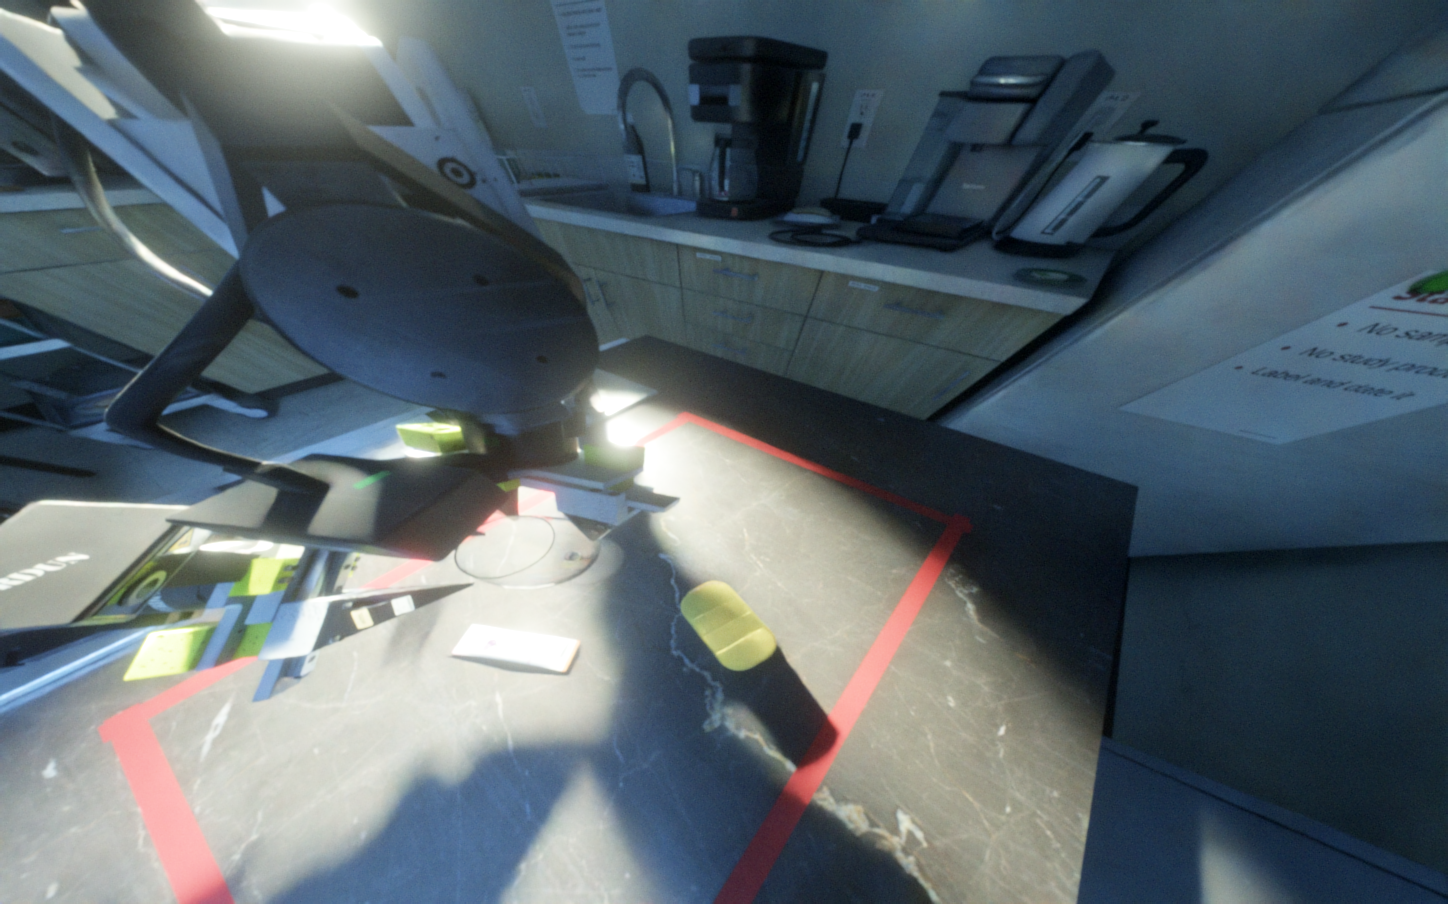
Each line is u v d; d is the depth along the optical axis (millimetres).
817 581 369
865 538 409
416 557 102
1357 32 481
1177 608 783
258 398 1513
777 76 633
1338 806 449
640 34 851
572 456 190
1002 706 294
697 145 1012
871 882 223
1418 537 504
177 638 156
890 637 330
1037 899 220
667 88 923
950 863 230
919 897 219
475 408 83
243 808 237
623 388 601
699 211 888
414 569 364
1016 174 657
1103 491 476
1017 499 460
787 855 230
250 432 1356
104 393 1220
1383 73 419
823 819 242
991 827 242
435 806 241
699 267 871
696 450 509
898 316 731
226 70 77
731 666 248
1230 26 517
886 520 429
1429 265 304
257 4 151
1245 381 438
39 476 1169
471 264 66
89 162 124
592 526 196
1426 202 280
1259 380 431
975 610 352
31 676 279
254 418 1385
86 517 115
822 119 829
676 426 547
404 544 95
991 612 351
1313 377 404
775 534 409
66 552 109
